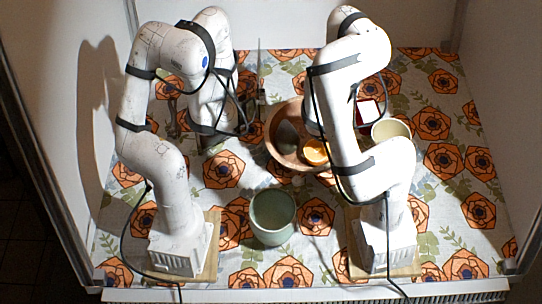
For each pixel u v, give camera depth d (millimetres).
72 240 1122
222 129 1271
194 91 1173
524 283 2064
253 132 1528
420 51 1727
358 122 1518
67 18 1162
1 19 859
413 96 1598
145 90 1126
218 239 1301
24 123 902
